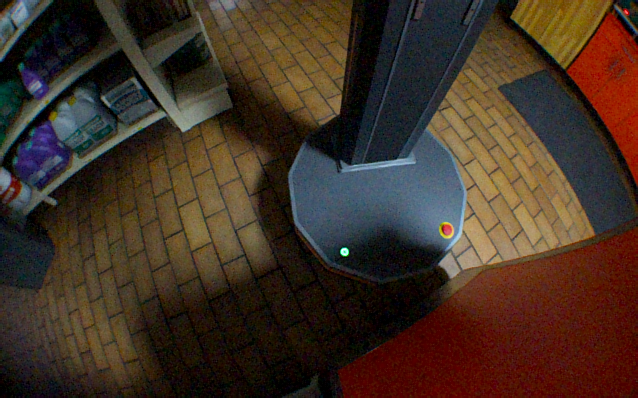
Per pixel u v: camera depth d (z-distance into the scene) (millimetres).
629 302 104
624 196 992
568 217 935
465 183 990
